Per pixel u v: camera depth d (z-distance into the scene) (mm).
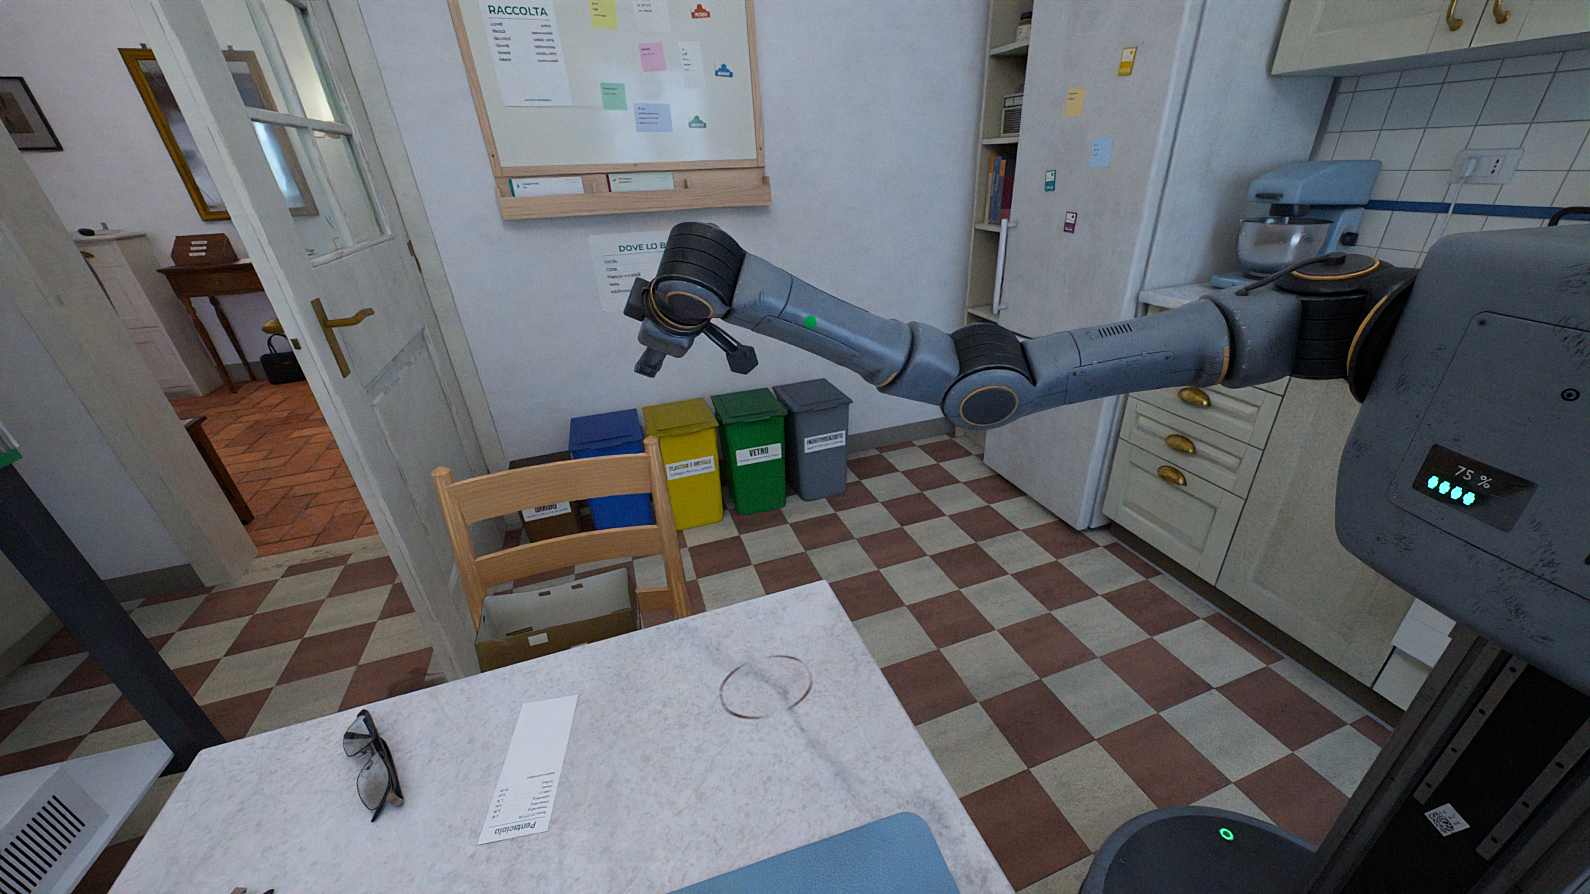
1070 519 2127
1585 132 1272
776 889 462
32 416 1700
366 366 1320
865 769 553
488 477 885
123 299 3527
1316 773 1311
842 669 663
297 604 1942
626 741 588
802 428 2247
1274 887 888
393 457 1370
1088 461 1987
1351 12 1358
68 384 1698
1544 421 375
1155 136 1534
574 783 550
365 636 1797
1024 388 576
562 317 2098
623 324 2184
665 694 639
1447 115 1466
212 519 2016
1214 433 1610
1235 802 1259
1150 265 1696
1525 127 1350
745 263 510
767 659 679
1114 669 1592
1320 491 1387
